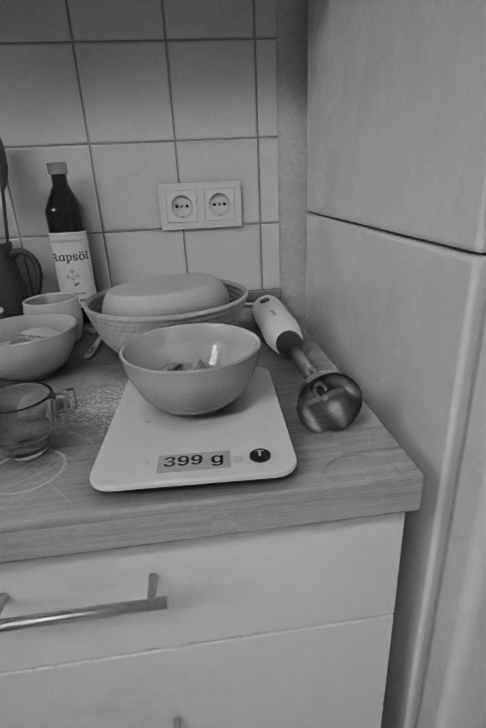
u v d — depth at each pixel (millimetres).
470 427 380
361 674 492
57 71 743
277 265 910
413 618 528
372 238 549
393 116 467
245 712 491
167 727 484
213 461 371
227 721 493
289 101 807
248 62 772
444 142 381
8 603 393
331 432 439
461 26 345
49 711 451
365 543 420
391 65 462
